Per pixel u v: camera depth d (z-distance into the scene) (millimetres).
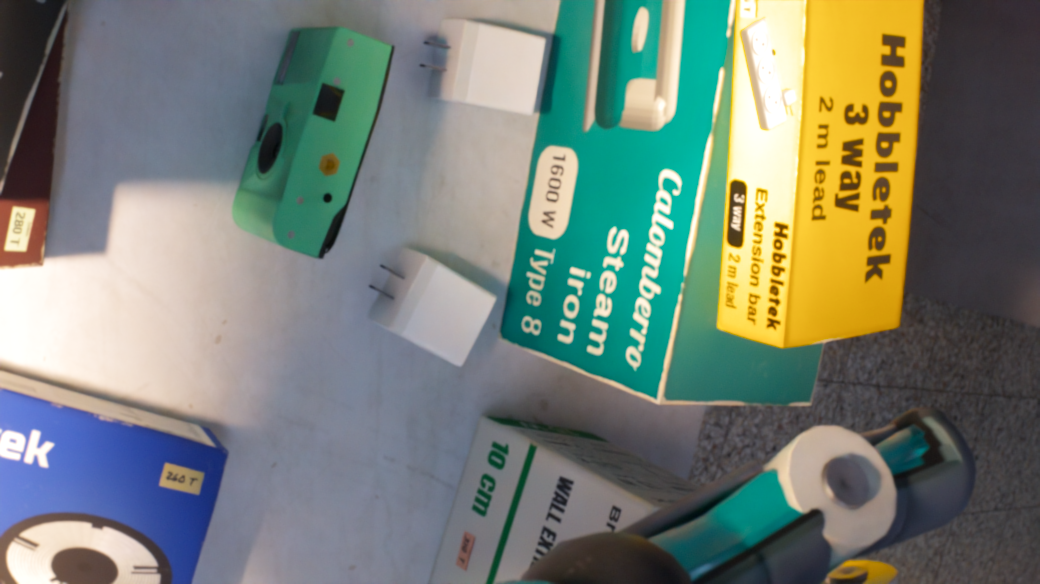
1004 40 1961
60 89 475
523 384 712
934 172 2082
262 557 631
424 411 674
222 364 594
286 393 620
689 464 814
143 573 550
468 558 673
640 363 586
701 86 563
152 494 545
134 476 538
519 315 675
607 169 618
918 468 93
